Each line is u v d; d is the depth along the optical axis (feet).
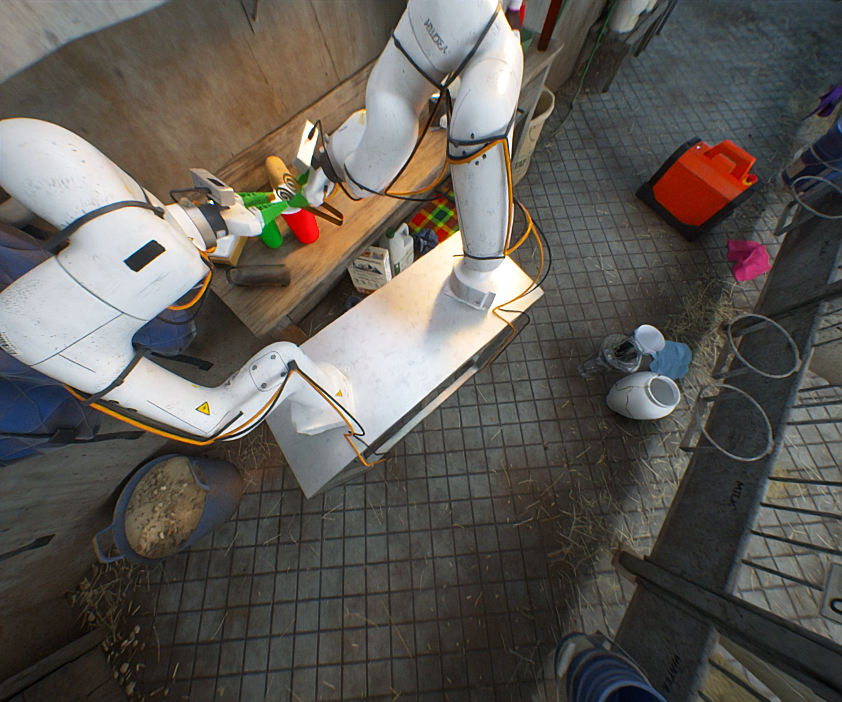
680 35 8.480
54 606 3.729
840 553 2.302
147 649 3.679
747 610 2.509
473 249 1.465
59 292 0.727
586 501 4.219
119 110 1.735
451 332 2.317
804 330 3.851
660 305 5.347
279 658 3.636
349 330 2.331
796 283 4.487
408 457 4.458
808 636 2.163
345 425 2.068
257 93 2.253
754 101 7.389
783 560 3.949
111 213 0.757
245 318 2.182
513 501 4.232
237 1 1.863
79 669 3.362
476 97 0.937
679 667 2.726
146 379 0.962
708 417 4.259
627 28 6.728
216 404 1.182
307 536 4.100
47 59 1.445
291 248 2.409
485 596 3.839
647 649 3.051
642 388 3.900
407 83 1.138
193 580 3.930
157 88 1.807
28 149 0.683
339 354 2.259
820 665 2.000
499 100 0.936
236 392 1.219
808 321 3.885
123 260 0.775
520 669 3.579
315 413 1.858
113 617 3.797
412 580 3.908
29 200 0.706
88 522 3.483
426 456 4.461
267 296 2.248
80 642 3.448
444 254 2.586
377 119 1.212
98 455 3.040
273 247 2.391
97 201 0.741
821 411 4.646
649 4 6.955
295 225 2.184
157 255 0.812
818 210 5.120
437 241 4.957
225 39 1.924
